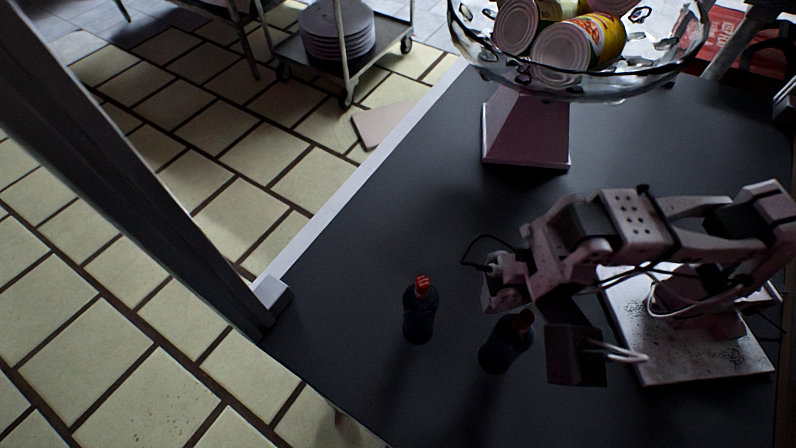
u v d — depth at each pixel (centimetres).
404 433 42.8
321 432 107.3
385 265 54.9
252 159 168.4
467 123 71.8
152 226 27.4
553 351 27.2
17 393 114.6
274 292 49.0
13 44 16.8
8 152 173.6
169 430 108.3
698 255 27.6
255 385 114.7
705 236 27.9
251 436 107.0
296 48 190.0
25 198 157.9
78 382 116.1
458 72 81.5
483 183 63.4
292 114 185.2
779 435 41.4
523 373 46.2
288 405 111.5
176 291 132.7
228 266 36.7
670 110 72.9
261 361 118.7
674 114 72.2
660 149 67.1
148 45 222.3
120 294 132.5
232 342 122.2
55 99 19.1
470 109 74.1
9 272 138.2
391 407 44.3
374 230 58.4
